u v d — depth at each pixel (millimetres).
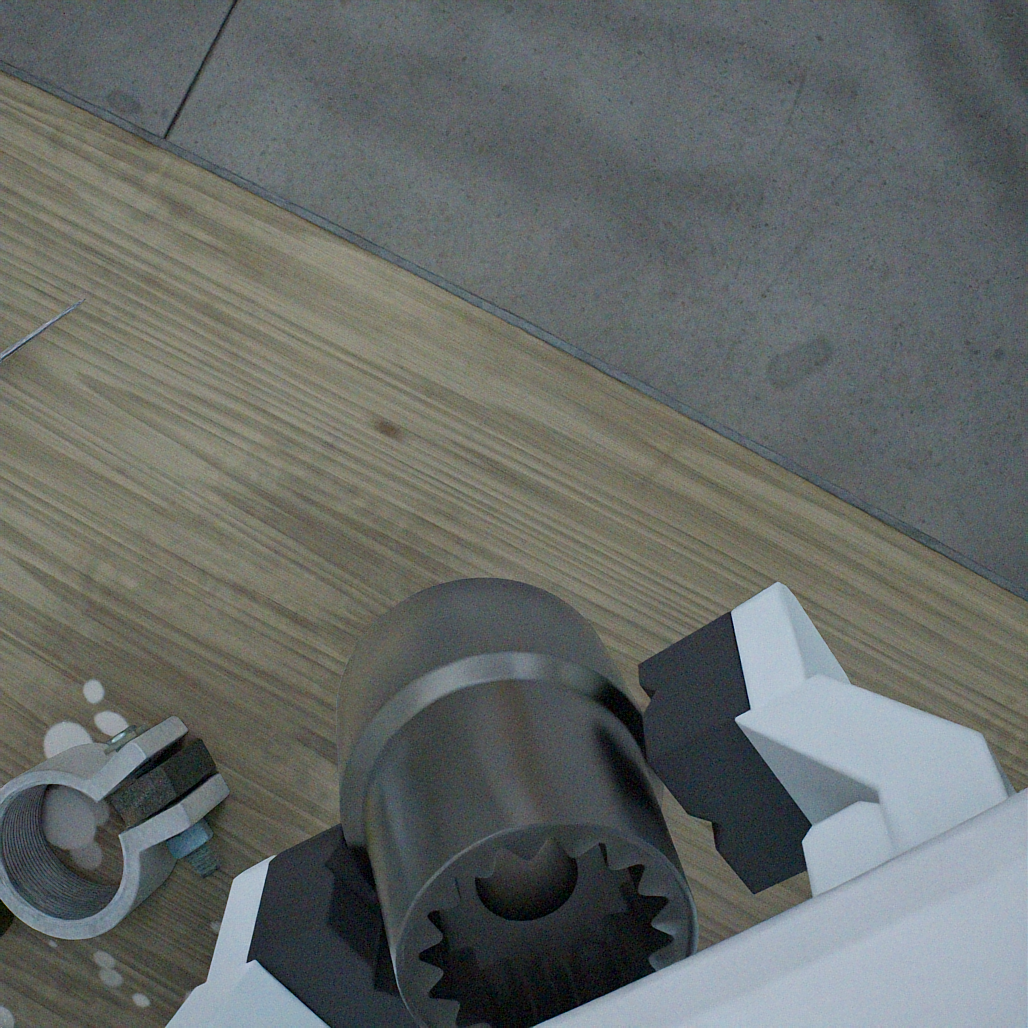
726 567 439
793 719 101
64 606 467
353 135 1245
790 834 112
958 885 67
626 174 1219
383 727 121
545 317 1237
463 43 1227
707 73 1204
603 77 1215
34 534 466
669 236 1219
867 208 1196
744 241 1212
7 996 482
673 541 440
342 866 127
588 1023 76
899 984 64
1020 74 1170
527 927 115
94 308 457
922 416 1205
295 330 450
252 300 451
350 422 450
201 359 454
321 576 455
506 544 447
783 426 1220
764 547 437
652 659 120
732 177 1208
